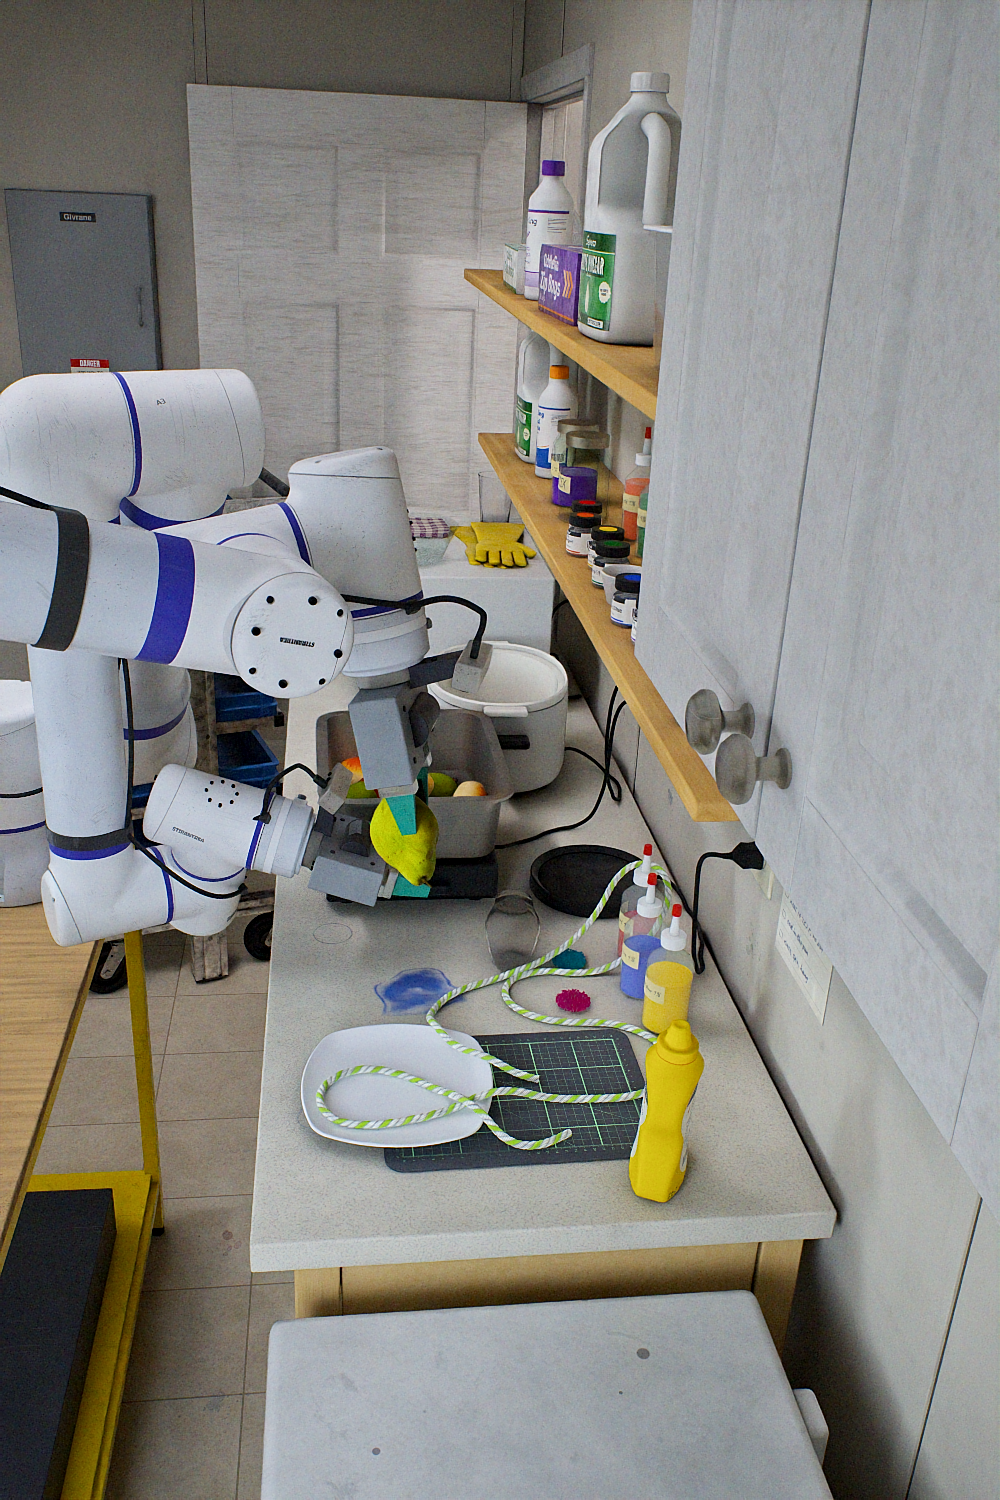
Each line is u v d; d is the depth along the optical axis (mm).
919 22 473
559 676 2202
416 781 1221
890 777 507
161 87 3330
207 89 3198
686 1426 1117
